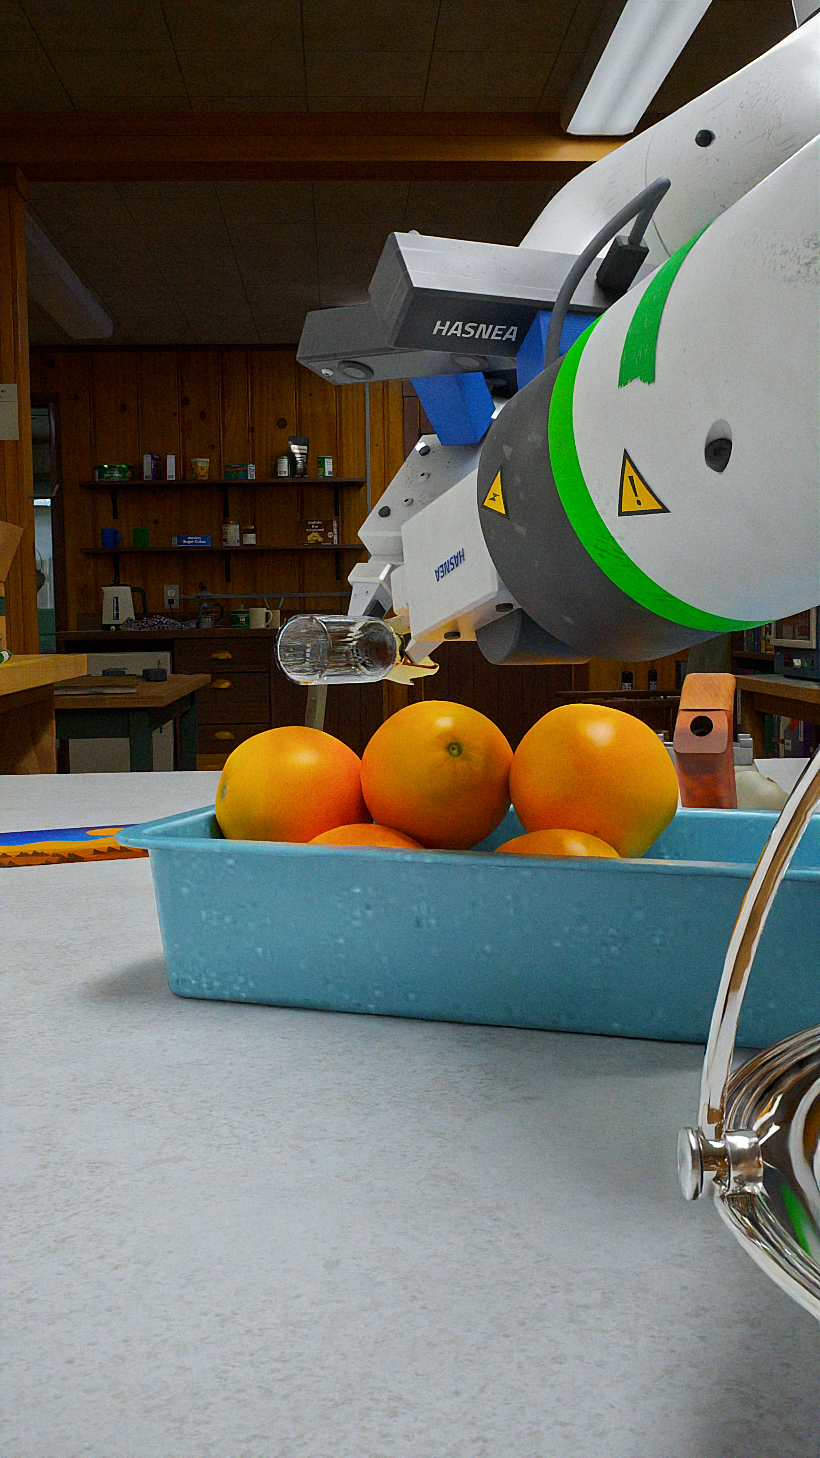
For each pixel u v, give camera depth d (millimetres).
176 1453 259
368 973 536
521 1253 339
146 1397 278
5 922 718
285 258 5382
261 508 7157
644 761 559
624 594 409
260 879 544
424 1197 372
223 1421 269
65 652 6711
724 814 595
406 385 7129
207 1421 269
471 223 4935
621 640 437
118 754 6668
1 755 2513
